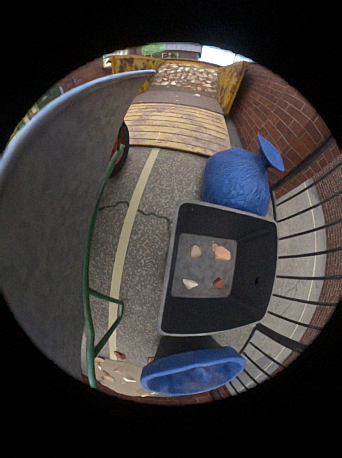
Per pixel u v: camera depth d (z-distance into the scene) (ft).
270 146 0.807
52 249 0.323
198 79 2.853
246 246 1.633
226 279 1.734
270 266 1.061
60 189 0.323
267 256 1.159
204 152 2.270
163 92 3.460
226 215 1.178
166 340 1.172
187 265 1.767
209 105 3.054
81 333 0.449
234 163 1.229
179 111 2.702
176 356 0.639
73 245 0.570
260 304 0.966
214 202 1.462
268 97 0.730
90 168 0.559
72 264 0.558
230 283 1.717
